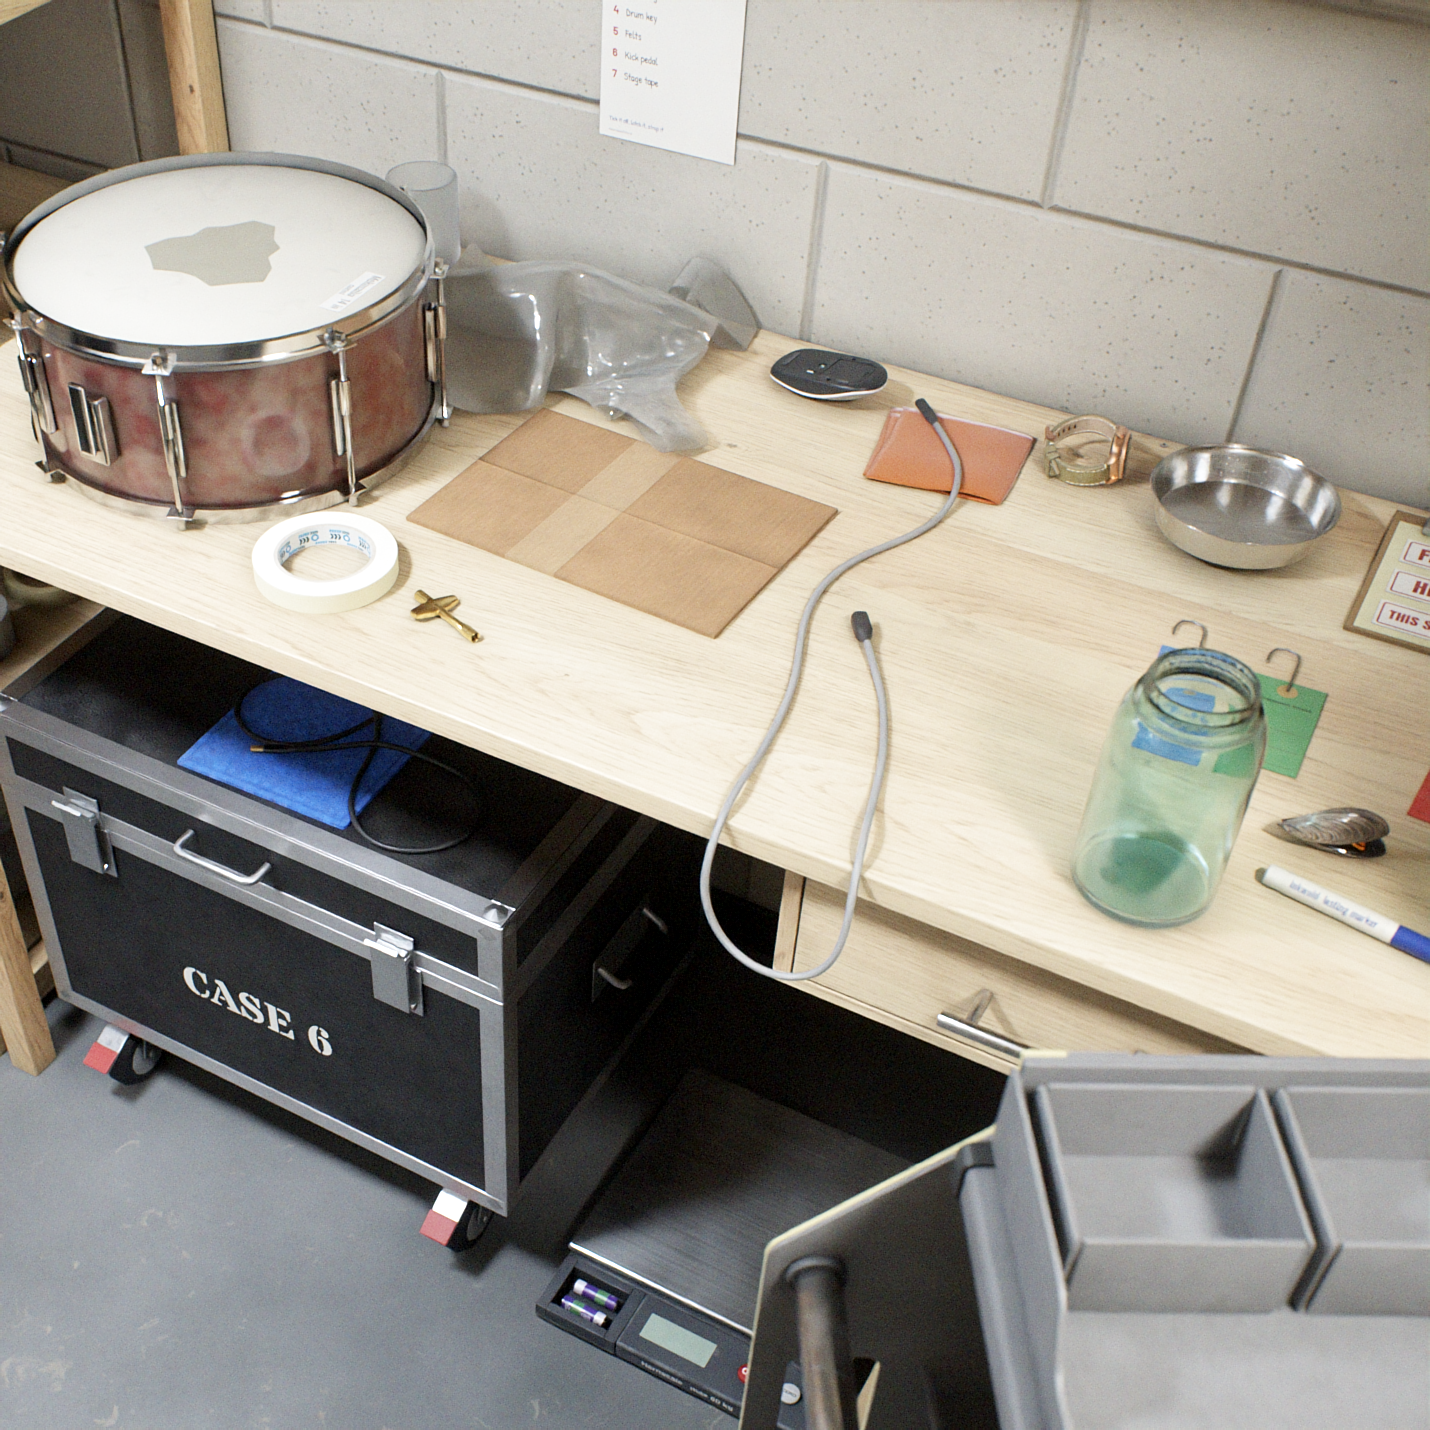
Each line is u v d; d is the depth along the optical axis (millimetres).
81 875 1936
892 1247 1016
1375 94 1401
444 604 1470
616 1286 1968
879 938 1325
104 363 1481
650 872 1924
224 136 1985
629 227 1807
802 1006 2289
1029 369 1683
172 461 1508
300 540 1530
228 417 1498
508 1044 1733
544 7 1710
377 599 1486
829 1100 2185
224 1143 2143
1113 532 1550
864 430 1665
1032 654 1433
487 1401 1907
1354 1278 843
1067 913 1235
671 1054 2235
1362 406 1549
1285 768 1336
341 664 1427
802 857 1283
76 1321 1976
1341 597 1484
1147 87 1481
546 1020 1807
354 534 1527
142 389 1485
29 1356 1946
